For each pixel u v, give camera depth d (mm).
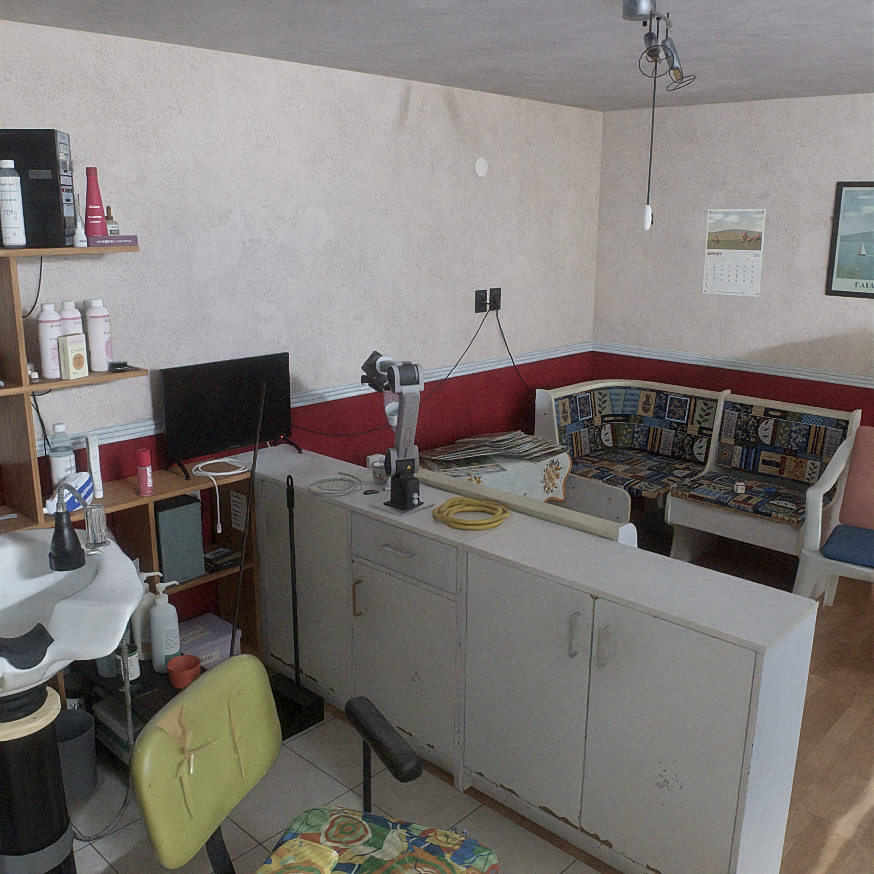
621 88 3755
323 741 2821
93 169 2495
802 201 3998
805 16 2328
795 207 4025
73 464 2686
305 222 3332
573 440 4404
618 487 4083
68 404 2776
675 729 2016
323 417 3575
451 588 2454
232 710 1650
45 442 2730
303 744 2804
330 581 2844
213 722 1597
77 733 2618
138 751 1425
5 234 2327
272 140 3157
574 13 2356
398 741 1698
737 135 4150
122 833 2380
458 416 4198
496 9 2321
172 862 1445
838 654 3394
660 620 1993
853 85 3519
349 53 2986
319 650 2959
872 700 3065
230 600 3262
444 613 2493
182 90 2865
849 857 2299
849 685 3166
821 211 3948
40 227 2389
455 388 4145
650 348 4675
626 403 4607
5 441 2567
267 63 3082
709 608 1998
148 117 2797
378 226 3608
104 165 2720
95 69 2643
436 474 2942
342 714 2976
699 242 4385
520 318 4416
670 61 2288
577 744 2233
